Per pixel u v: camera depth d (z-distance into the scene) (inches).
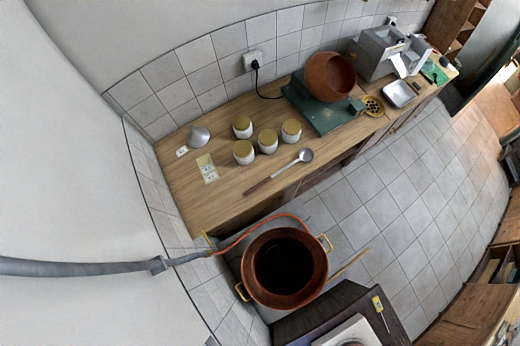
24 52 7.72
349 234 65.07
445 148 73.32
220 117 42.12
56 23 11.33
